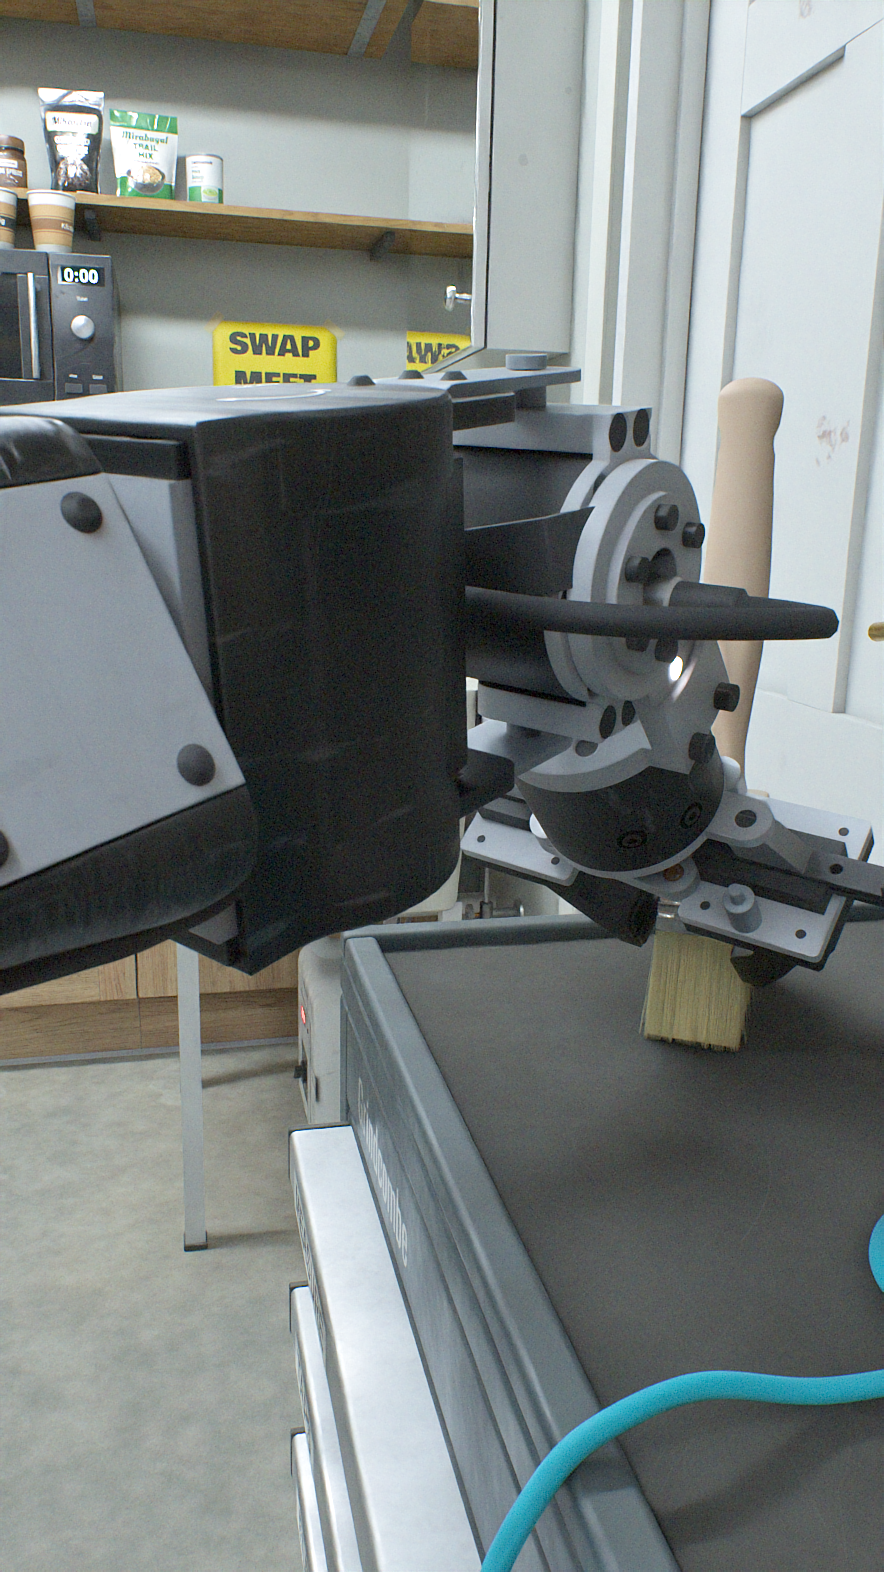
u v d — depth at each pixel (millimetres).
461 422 211
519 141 1544
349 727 191
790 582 1250
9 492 140
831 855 323
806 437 1210
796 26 1181
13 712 133
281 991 2428
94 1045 2363
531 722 273
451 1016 433
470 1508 299
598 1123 359
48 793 133
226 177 2522
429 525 195
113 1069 2322
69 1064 2339
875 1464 232
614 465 241
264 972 2342
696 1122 361
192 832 145
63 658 139
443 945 504
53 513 143
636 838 312
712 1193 323
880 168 1051
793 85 1205
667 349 1438
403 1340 363
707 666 281
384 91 2555
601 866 327
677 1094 379
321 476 172
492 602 228
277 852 187
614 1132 354
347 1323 370
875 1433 240
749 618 224
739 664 414
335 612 183
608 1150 344
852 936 526
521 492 243
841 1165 339
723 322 1352
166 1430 1418
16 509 140
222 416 162
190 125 2483
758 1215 314
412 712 200
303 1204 436
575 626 222
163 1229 1812
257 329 2600
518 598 226
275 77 2500
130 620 147
